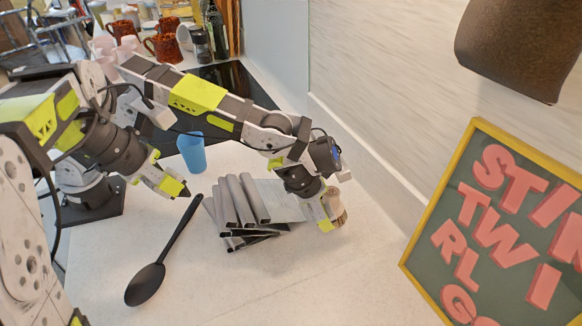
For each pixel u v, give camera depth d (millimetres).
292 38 957
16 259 202
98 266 664
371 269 631
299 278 623
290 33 960
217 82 1291
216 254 674
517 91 358
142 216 765
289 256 662
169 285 624
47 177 255
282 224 716
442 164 547
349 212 745
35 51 3481
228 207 680
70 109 319
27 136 234
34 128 249
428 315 559
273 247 681
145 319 576
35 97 283
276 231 692
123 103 550
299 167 576
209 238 706
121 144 449
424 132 566
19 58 3339
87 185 732
